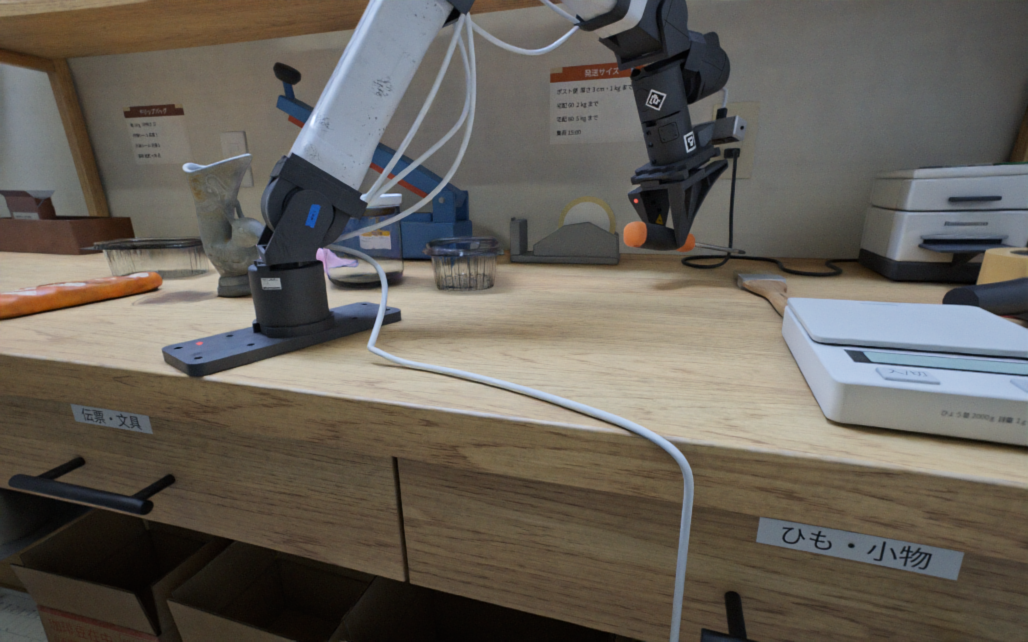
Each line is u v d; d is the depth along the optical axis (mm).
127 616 803
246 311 561
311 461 393
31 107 1283
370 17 412
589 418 298
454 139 977
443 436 319
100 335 480
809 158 810
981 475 236
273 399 355
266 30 936
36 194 1108
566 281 689
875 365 293
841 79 770
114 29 937
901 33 736
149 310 572
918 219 615
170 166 1206
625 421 283
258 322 436
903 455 253
